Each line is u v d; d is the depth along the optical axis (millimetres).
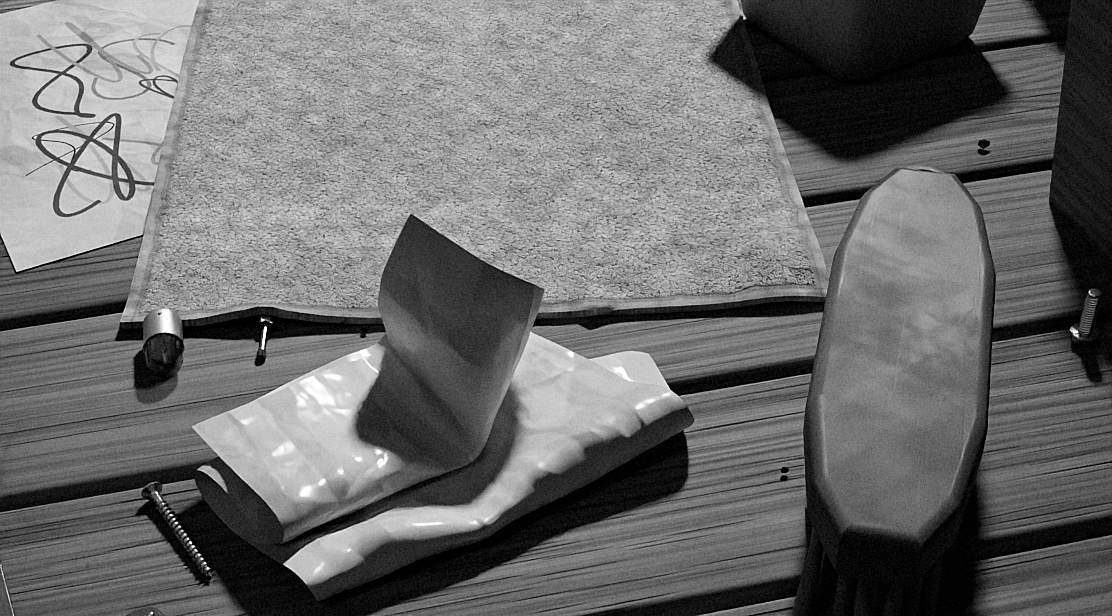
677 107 769
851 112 770
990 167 732
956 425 502
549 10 846
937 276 561
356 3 856
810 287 655
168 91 797
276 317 657
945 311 546
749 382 630
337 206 710
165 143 753
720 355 632
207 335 649
